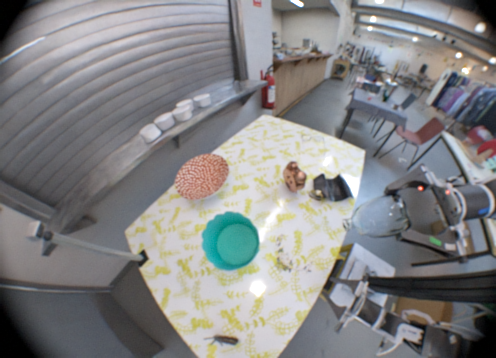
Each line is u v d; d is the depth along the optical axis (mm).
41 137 268
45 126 271
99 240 648
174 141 920
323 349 503
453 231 75
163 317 701
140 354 387
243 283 372
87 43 267
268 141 824
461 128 1892
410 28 3069
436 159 1396
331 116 2375
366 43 7303
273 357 216
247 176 661
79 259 520
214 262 343
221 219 448
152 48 524
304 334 599
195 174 649
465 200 72
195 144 1129
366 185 1318
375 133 1791
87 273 577
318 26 3264
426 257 686
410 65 6033
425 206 991
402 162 1459
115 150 649
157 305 760
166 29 511
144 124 747
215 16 655
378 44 6723
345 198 505
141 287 846
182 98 887
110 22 286
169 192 642
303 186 507
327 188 517
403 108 1735
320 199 522
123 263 878
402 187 160
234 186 629
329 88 3643
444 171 1216
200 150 1210
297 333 612
